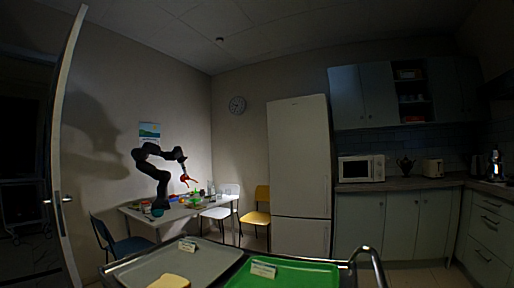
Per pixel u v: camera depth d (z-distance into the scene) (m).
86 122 1.316
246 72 2.765
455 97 1.262
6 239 1.037
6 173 1.660
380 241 1.370
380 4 1.308
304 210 1.625
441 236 1.100
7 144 1.907
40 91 1.952
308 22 1.734
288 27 1.838
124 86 1.685
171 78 2.299
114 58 1.548
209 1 1.381
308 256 1.574
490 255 0.569
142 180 1.851
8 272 0.619
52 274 0.955
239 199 2.729
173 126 2.323
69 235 1.039
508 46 0.634
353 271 0.467
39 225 1.804
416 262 1.222
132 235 1.627
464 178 1.079
